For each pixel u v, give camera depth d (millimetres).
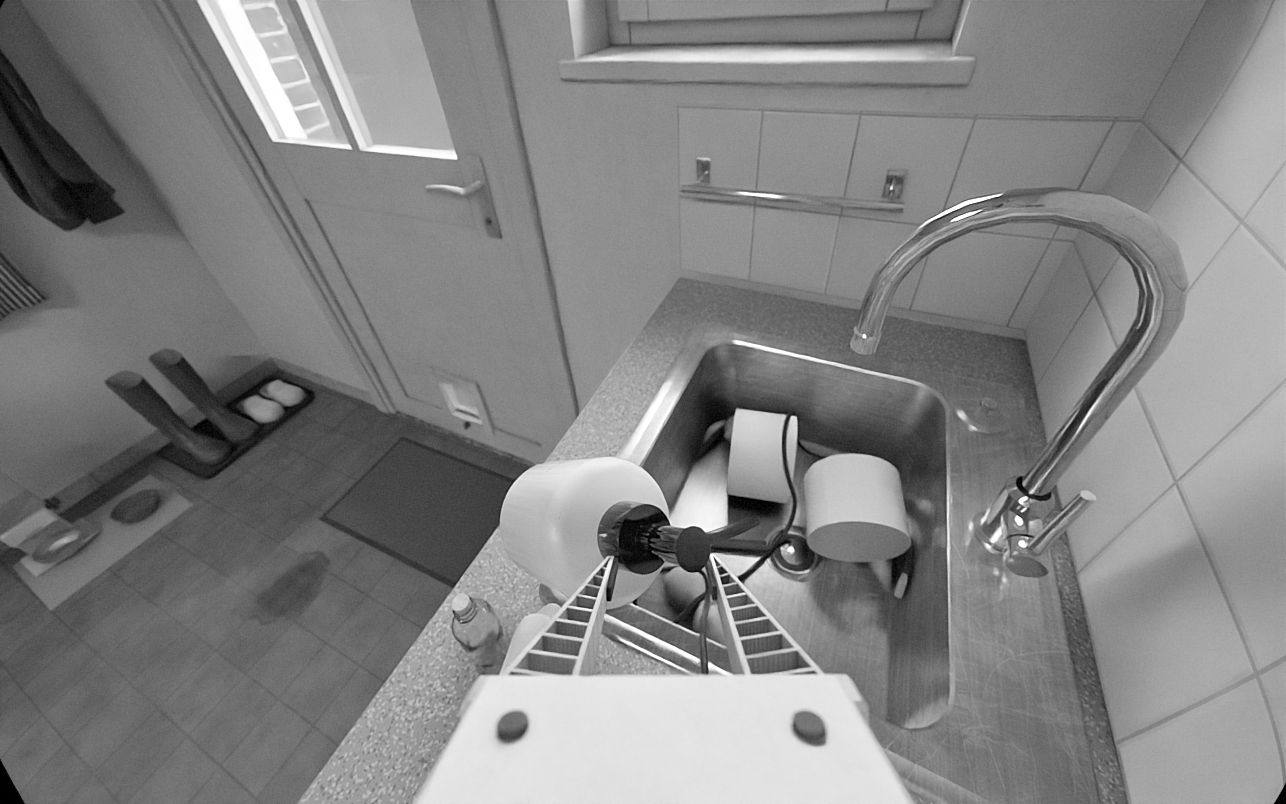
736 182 848
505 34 871
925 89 661
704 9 803
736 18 809
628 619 491
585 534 230
